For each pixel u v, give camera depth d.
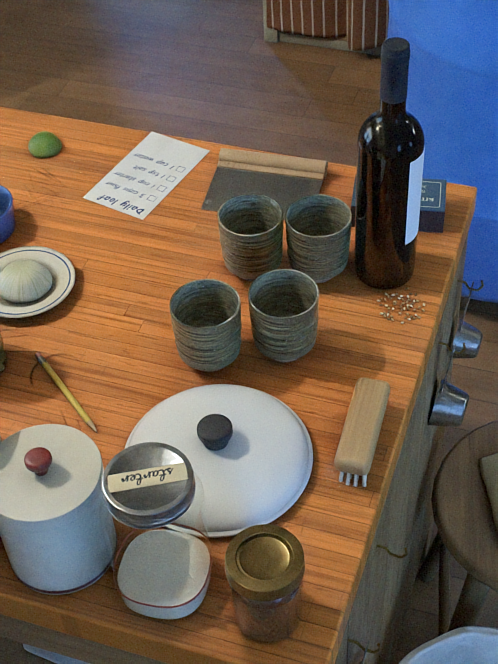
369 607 1.320
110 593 1.139
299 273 1.318
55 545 1.077
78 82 3.152
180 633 1.105
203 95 3.083
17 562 1.115
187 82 3.129
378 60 3.162
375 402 1.236
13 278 1.414
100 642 1.146
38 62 3.231
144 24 3.347
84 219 1.542
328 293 1.422
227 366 1.344
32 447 1.102
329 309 1.402
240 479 1.190
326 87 3.083
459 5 1.918
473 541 1.555
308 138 2.929
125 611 1.124
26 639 1.304
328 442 1.259
